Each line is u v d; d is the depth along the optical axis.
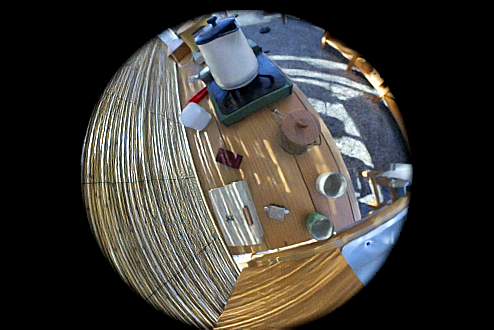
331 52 0.766
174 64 0.534
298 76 0.946
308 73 0.899
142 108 0.255
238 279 0.313
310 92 0.915
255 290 0.242
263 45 1.064
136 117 0.229
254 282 0.279
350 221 0.251
